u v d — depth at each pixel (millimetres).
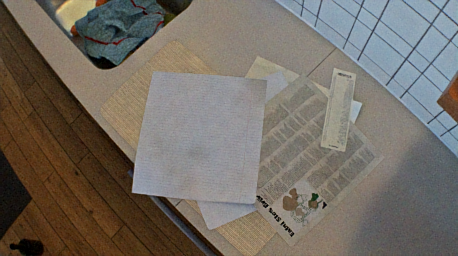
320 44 1049
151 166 950
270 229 909
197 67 1025
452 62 725
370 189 937
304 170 945
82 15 1376
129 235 1750
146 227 1761
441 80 801
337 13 926
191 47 1046
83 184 1815
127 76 1023
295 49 1044
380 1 764
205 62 1032
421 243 897
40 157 1853
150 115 987
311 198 928
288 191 932
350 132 976
